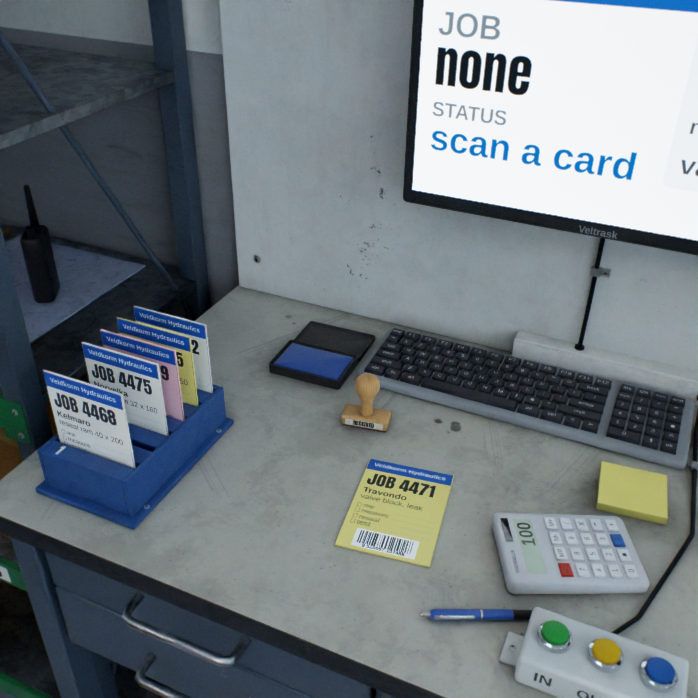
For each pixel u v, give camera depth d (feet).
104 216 4.664
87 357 2.934
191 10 3.742
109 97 3.410
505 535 2.721
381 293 3.975
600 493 2.954
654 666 2.192
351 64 3.431
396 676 2.332
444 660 2.378
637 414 3.303
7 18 4.227
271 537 2.789
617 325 3.522
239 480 3.035
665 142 2.757
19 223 5.010
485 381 3.495
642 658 2.258
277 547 2.750
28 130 3.041
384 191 3.676
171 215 4.440
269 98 3.685
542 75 2.818
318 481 3.037
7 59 3.920
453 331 3.908
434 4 2.851
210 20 3.726
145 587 2.671
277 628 2.470
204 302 4.531
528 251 3.523
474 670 2.351
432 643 2.428
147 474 2.846
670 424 3.250
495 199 3.130
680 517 2.900
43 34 4.180
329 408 3.429
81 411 2.775
